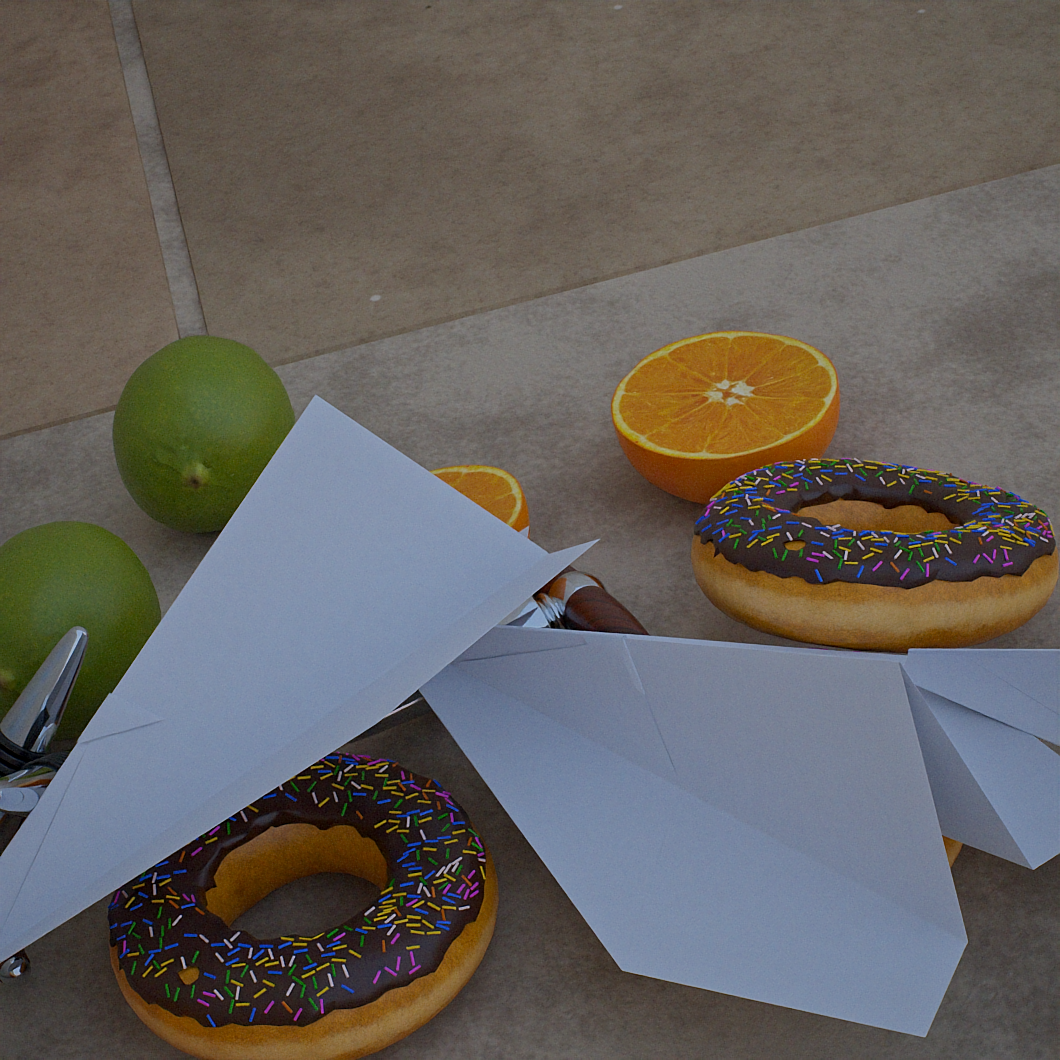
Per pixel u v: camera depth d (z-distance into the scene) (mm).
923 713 735
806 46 1188
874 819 752
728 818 791
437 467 1007
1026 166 1092
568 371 1039
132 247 1152
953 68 1155
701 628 916
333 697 810
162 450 956
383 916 785
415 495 815
